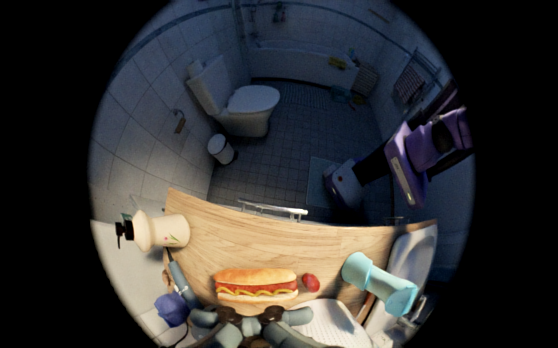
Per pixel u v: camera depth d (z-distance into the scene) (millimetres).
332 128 1276
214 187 1086
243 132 1152
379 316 86
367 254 172
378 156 558
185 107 565
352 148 1206
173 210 196
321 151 1188
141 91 158
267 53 1065
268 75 1426
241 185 1093
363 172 755
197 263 167
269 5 526
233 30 591
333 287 157
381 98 1142
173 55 236
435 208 328
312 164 1138
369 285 92
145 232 70
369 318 99
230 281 129
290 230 193
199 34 299
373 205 1024
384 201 1032
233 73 1016
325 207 1026
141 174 304
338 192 827
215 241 184
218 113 813
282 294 129
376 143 1243
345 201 794
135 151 241
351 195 802
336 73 1159
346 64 959
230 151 1056
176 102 465
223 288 119
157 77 222
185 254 170
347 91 1337
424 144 145
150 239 77
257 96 815
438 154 102
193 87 515
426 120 163
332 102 1414
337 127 1283
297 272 171
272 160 1160
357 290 148
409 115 647
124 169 172
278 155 1174
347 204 786
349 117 1344
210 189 1080
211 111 778
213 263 171
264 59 1160
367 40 684
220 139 902
